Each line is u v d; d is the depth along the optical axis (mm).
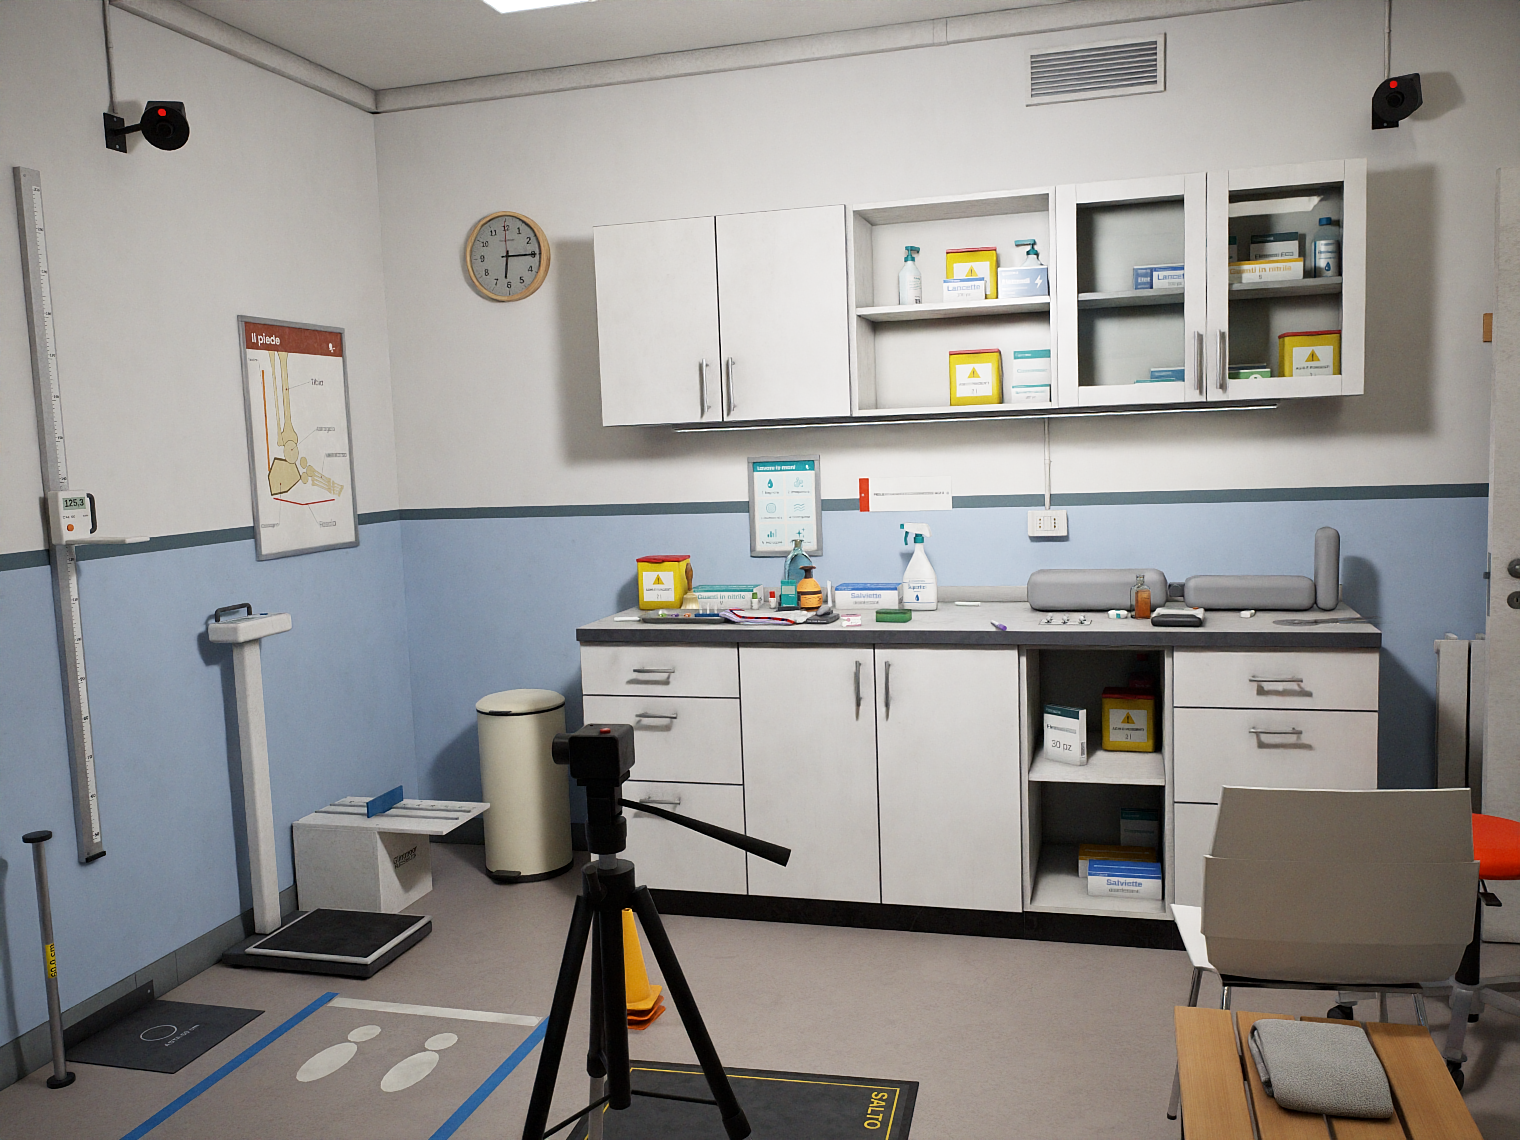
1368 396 3731
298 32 3818
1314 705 3301
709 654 3743
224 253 3753
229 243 3774
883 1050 3014
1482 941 3509
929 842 3623
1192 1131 1799
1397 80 3451
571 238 4353
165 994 3484
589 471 4429
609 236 3958
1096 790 4058
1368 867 2137
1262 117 3726
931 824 3615
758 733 3728
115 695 3335
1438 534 3720
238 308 3811
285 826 4007
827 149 4082
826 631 3617
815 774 3694
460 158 4432
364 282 4446
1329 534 3577
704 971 3503
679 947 3676
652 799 3844
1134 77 3789
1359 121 3658
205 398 3671
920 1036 3077
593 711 3865
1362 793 2101
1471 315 3635
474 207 4438
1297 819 2135
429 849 4223
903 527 3947
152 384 3470
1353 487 3768
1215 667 3358
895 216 3899
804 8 3773
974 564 4099
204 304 3669
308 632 4127
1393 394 3712
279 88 4004
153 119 3272
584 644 3849
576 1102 2827
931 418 3844
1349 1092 1825
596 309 4356
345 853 3964
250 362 3852
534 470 4485
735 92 4143
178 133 3307
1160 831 3985
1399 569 3759
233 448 3785
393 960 3660
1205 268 3499
